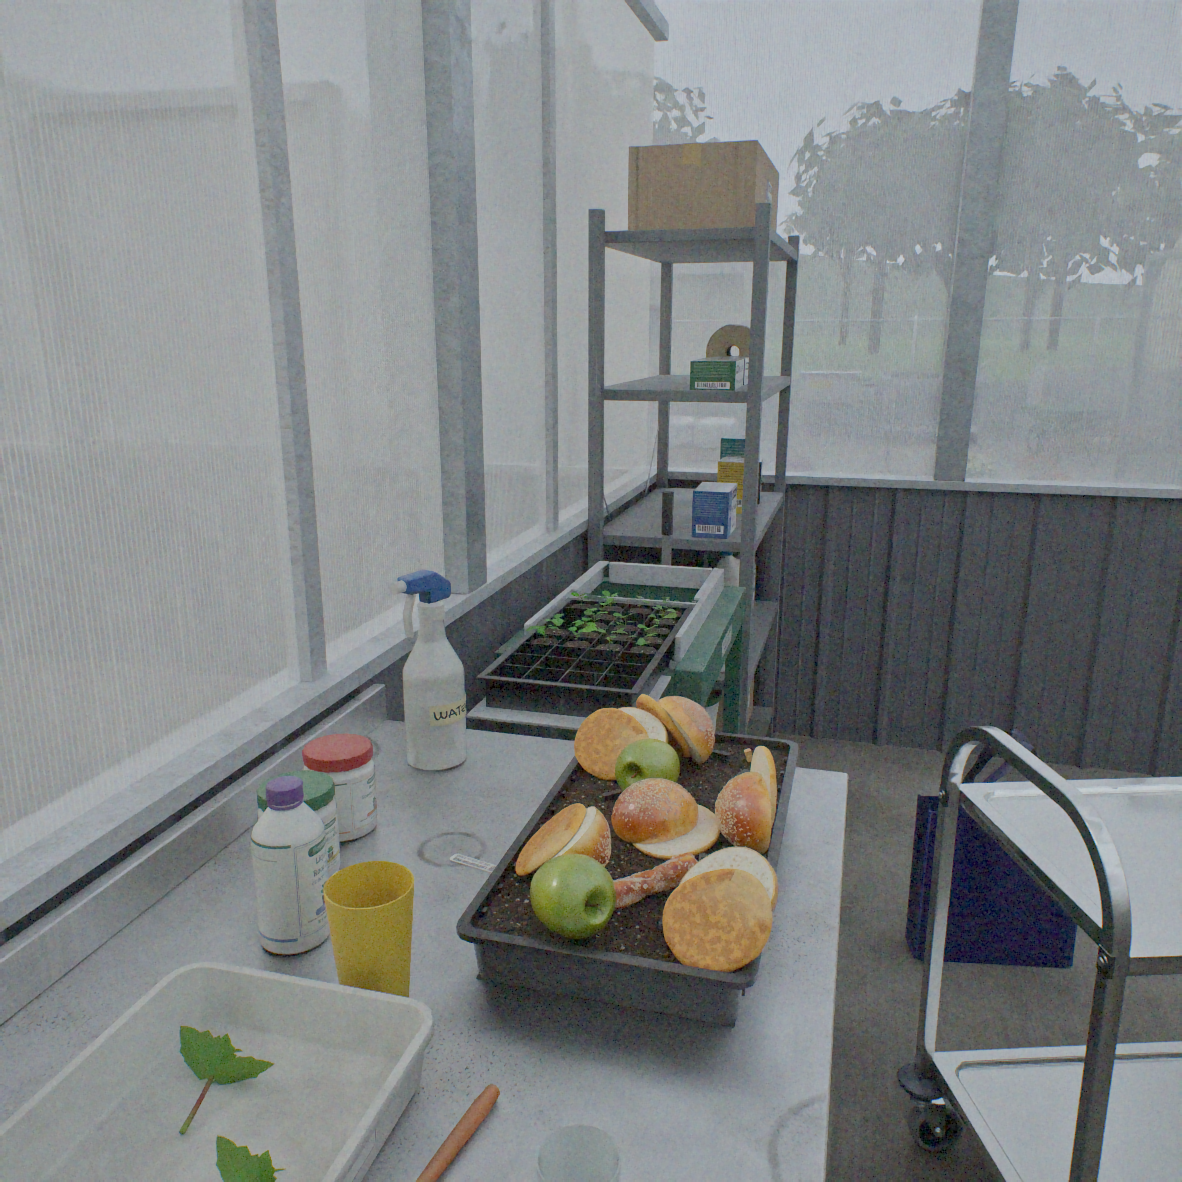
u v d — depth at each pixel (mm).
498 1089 812
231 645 1311
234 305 1268
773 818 1071
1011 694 3554
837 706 3738
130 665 1133
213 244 1221
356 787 1205
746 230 2484
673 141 3430
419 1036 800
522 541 2400
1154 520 3291
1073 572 3397
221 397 1255
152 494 1147
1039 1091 1800
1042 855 1501
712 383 2624
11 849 994
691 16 3321
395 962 889
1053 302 3239
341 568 1572
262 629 1376
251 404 1316
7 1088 834
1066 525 3363
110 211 1059
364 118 1547
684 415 3653
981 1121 1717
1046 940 2426
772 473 3602
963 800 1700
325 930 1020
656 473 3611
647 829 1095
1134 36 3013
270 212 1307
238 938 1029
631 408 3391
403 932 888
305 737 1378
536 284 2366
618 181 3015
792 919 1061
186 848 1135
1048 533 3387
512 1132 783
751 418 2560
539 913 929
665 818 1096
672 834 1100
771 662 3668
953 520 3459
